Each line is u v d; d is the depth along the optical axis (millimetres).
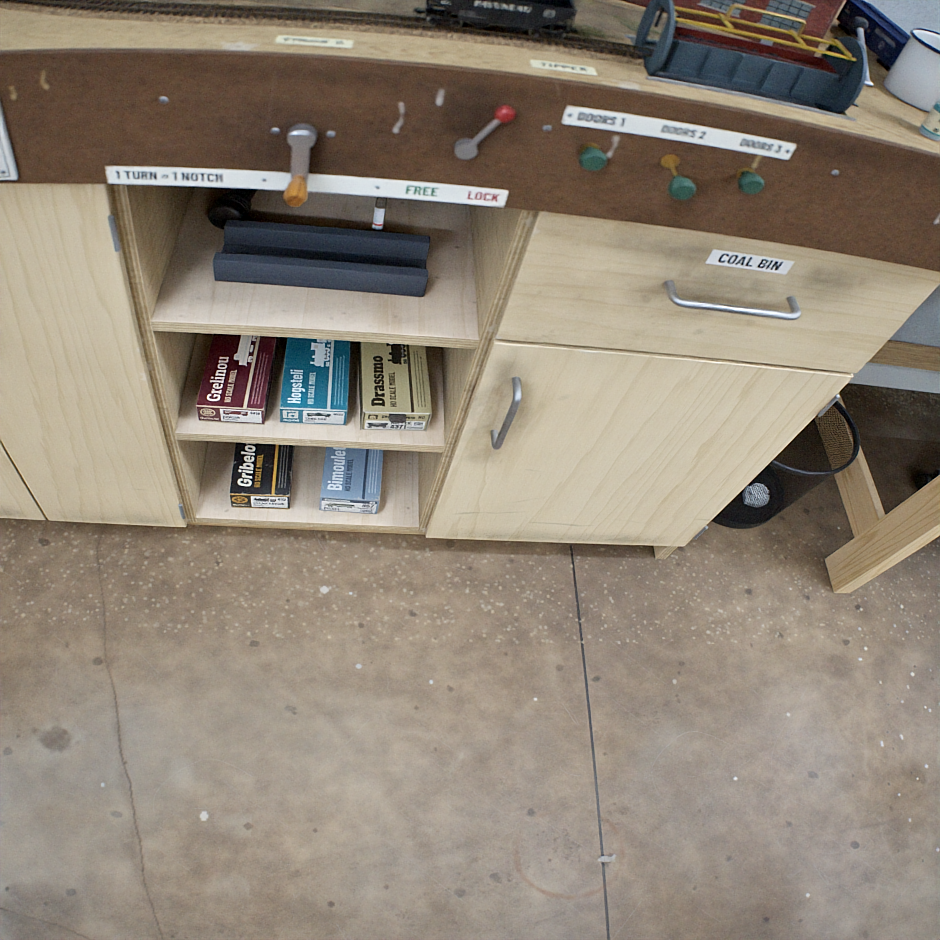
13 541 1399
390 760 1286
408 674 1377
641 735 1370
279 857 1168
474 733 1333
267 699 1314
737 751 1375
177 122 619
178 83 583
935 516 1313
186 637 1353
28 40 567
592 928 1165
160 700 1283
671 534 1439
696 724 1395
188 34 593
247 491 1347
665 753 1357
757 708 1428
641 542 1467
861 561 1515
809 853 1277
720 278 837
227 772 1233
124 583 1390
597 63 651
